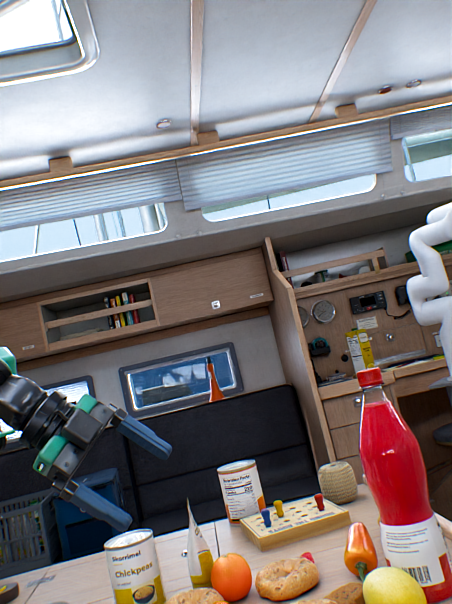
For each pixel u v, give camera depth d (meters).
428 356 3.092
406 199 2.850
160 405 3.139
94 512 0.551
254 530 1.122
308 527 1.088
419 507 0.758
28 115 1.972
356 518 1.134
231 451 2.860
